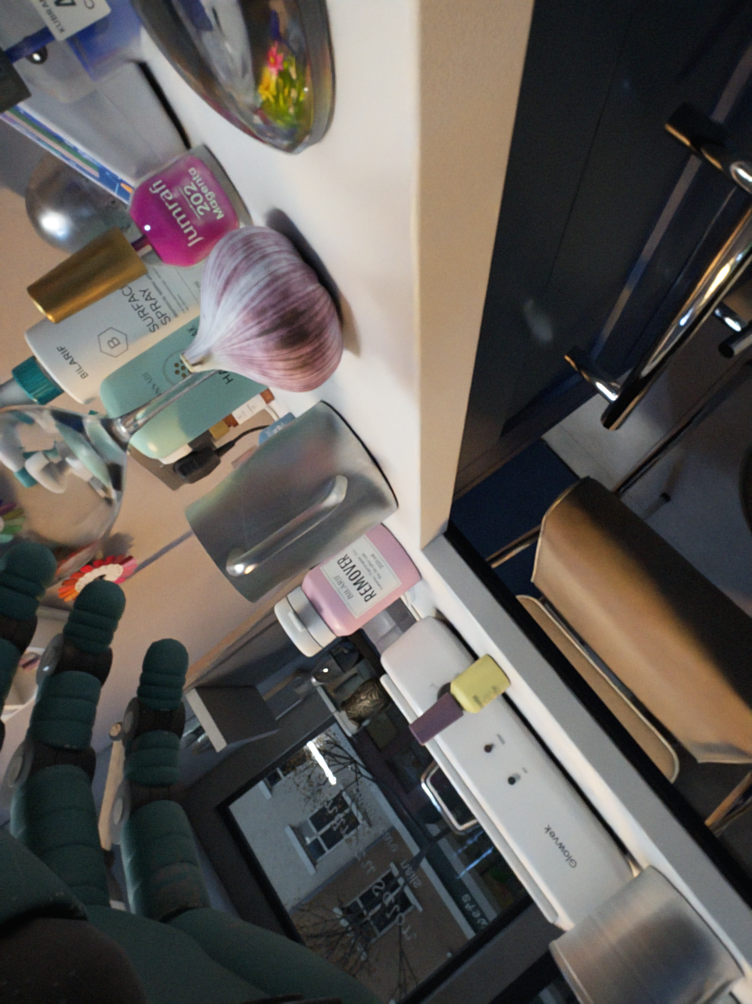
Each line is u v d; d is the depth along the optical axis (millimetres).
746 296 945
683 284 328
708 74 178
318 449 316
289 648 2219
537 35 113
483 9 86
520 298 205
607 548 909
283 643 2076
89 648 151
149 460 671
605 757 346
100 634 153
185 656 155
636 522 917
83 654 150
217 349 191
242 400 356
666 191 228
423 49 85
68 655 147
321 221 159
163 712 148
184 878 116
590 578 966
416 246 122
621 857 424
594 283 258
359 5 88
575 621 1224
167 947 88
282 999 62
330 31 98
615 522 919
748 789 890
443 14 82
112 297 365
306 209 164
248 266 177
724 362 1067
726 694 812
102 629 154
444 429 227
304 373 192
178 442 349
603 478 1725
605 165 183
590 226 210
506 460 401
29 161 376
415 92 91
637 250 259
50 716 138
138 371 330
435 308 147
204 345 193
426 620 505
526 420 351
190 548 980
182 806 137
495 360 237
